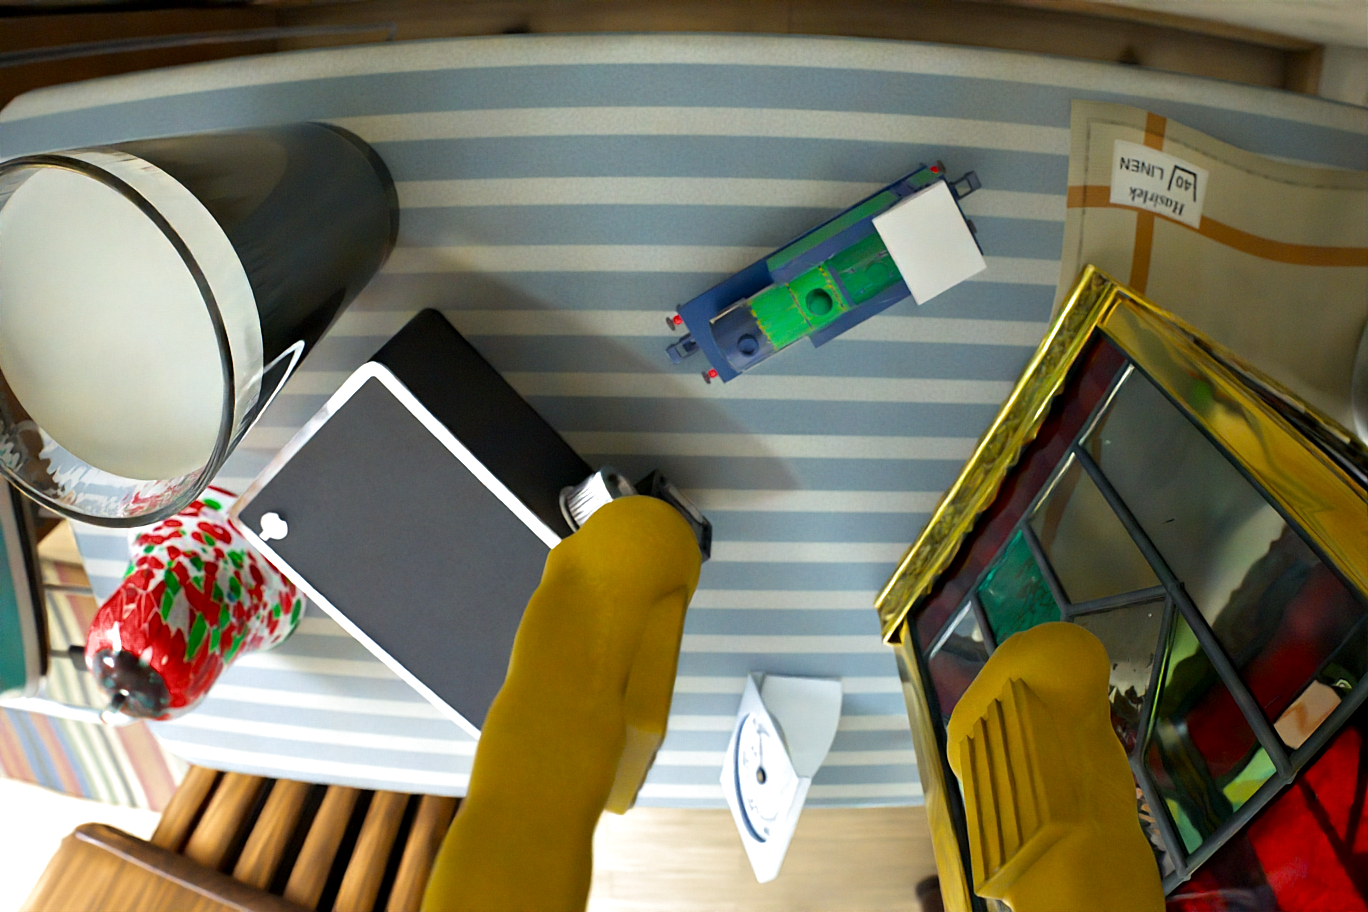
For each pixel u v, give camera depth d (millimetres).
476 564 292
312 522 290
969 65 273
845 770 413
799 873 1730
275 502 287
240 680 400
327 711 406
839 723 399
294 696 402
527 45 275
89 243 174
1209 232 292
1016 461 295
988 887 119
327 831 579
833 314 272
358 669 392
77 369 188
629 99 282
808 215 298
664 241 303
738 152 289
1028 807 115
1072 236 296
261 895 501
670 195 296
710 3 1026
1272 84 1027
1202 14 881
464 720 325
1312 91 968
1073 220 293
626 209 298
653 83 279
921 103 279
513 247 305
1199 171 281
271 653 391
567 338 319
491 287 311
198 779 573
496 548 289
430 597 300
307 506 287
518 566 292
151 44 464
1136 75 272
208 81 277
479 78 279
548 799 96
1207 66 1025
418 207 298
